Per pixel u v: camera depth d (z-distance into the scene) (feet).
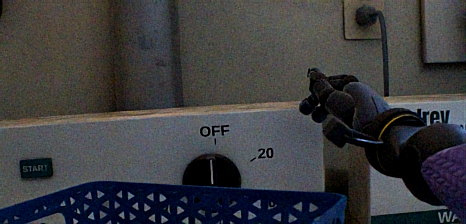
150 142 2.251
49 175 2.210
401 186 2.394
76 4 2.851
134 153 2.251
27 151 2.202
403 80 3.101
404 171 1.533
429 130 1.504
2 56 2.847
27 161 2.192
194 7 2.921
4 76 2.863
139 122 2.235
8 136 2.184
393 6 3.033
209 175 2.218
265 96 3.032
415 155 1.482
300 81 3.040
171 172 2.278
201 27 2.941
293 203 1.603
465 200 1.295
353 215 2.640
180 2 2.909
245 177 2.314
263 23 2.972
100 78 2.923
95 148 2.231
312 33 3.008
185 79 2.972
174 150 2.266
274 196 1.621
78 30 2.872
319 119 2.185
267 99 3.035
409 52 3.081
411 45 3.076
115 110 2.956
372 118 1.795
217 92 3.001
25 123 2.197
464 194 1.295
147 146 2.252
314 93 2.032
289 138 2.310
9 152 2.194
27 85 2.885
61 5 2.843
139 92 2.640
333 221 1.402
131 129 2.235
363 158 2.427
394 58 3.077
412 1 3.040
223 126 2.273
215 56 2.971
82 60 2.898
